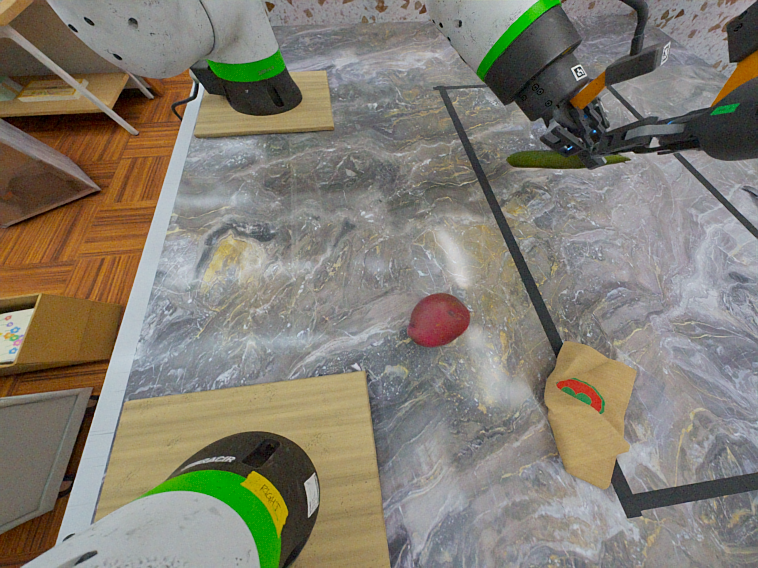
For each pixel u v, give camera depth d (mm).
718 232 402
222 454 223
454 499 249
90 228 1233
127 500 236
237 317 327
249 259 365
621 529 241
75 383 926
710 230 404
